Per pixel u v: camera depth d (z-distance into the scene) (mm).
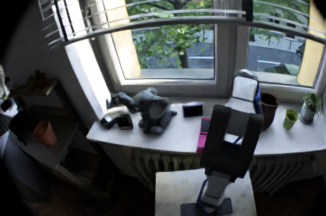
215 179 305
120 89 1030
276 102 627
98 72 897
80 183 889
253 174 818
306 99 699
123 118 808
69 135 843
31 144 812
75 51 678
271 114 639
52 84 692
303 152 588
